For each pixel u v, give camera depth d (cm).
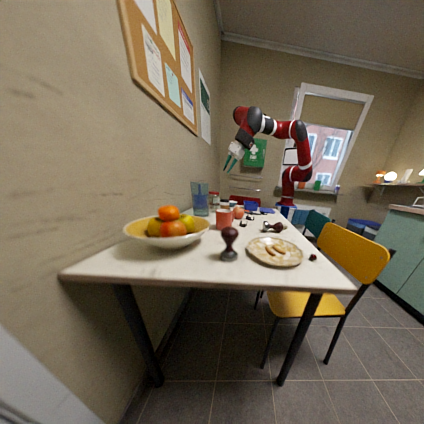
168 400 60.0
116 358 47.4
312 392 67.3
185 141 85.1
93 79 34.0
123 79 41.8
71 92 30.1
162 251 41.8
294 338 53.5
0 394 23.4
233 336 87.3
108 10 36.1
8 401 24.3
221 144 185.6
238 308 106.6
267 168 200.3
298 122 84.5
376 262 51.1
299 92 156.0
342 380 72.8
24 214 25.0
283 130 91.9
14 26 22.5
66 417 33.0
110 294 43.2
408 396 69.7
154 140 57.5
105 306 41.9
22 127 24.0
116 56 39.1
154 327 68.3
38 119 25.8
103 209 39.0
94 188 36.2
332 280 37.4
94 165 35.8
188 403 59.8
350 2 109.1
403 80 165.4
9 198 23.3
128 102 44.1
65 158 30.0
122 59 41.0
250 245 48.7
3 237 23.0
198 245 47.8
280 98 167.9
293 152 128.7
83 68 31.9
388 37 130.0
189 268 35.6
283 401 63.4
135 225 42.3
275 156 194.2
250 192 213.7
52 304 29.8
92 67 33.6
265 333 91.2
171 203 74.7
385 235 141.1
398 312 120.2
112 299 44.1
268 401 62.9
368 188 218.3
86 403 38.6
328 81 163.1
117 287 37.4
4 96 22.1
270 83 161.9
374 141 191.2
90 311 37.7
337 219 238.8
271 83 161.9
